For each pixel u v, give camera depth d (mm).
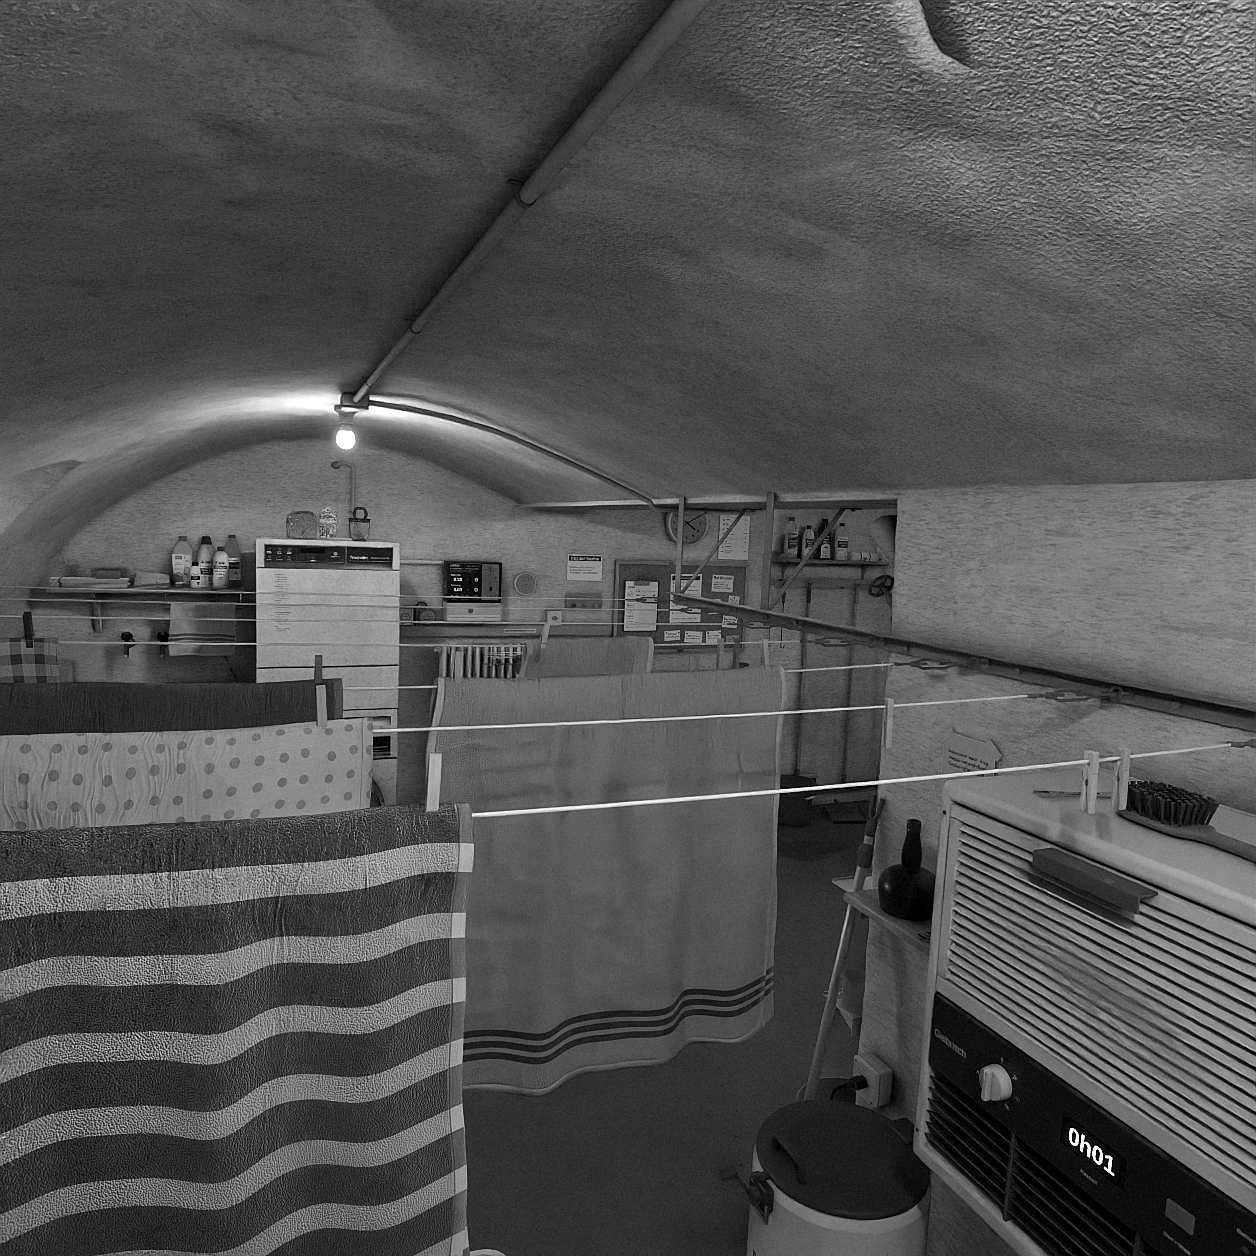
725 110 832
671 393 1979
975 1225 1860
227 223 1185
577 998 1542
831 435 1872
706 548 5624
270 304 1669
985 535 1836
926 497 1987
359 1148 741
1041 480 1672
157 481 4431
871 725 6250
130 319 1649
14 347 1605
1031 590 1720
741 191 997
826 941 4081
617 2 678
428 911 746
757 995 1688
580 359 1933
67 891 637
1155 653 1481
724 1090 2958
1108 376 1194
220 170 996
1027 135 779
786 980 3709
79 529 4322
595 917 1543
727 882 1621
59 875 636
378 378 2375
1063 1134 1207
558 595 5291
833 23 680
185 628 4373
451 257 1359
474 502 5045
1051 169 820
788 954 3940
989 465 1703
